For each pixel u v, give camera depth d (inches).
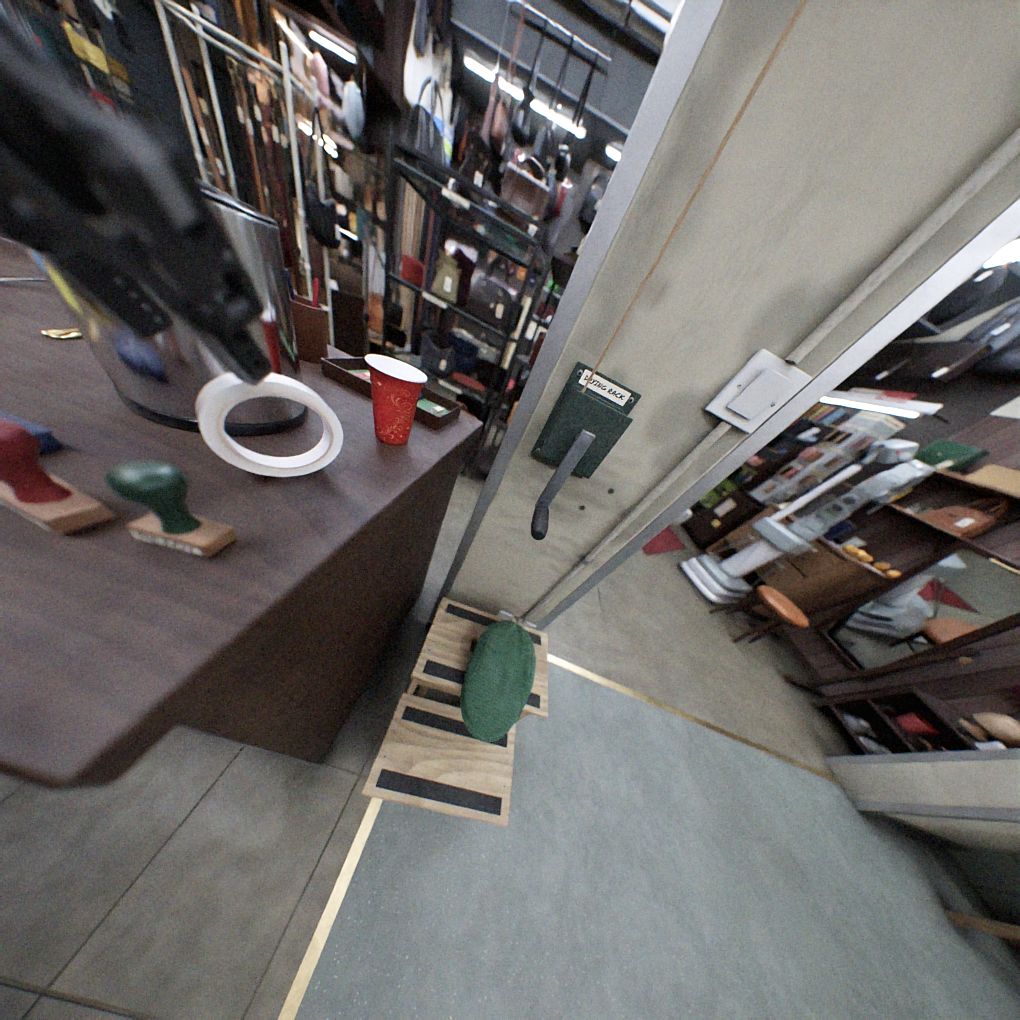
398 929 21.51
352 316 75.26
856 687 67.74
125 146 2.72
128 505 6.93
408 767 22.92
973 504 63.46
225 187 51.68
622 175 10.05
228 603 6.23
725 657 66.59
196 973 17.47
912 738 53.35
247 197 204.10
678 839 33.85
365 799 25.88
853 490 60.59
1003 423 64.55
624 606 65.42
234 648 5.92
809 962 30.16
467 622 27.32
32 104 2.61
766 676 67.63
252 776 24.19
